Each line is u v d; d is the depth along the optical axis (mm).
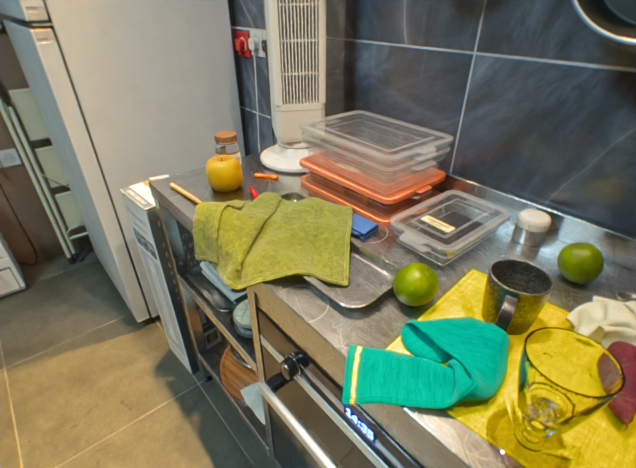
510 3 745
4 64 1801
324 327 608
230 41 1493
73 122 1274
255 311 791
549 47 721
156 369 1605
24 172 2027
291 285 696
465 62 853
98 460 1292
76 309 1915
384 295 671
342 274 709
